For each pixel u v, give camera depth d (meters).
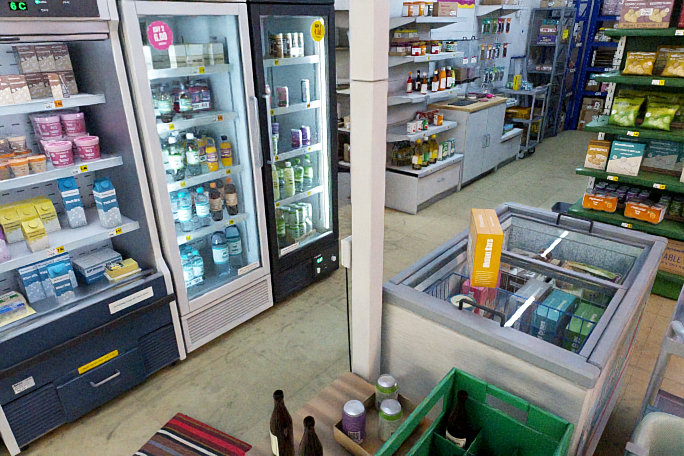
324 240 3.046
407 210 4.300
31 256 1.866
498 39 5.591
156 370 2.317
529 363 1.198
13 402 1.827
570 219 1.946
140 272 2.174
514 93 5.704
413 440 1.284
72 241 1.973
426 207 4.426
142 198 2.063
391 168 4.500
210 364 2.414
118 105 1.924
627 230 1.833
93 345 2.007
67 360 1.937
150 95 1.918
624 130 2.747
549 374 1.165
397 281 1.501
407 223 4.078
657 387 1.251
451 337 1.340
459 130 4.612
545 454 1.085
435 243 3.700
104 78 1.931
